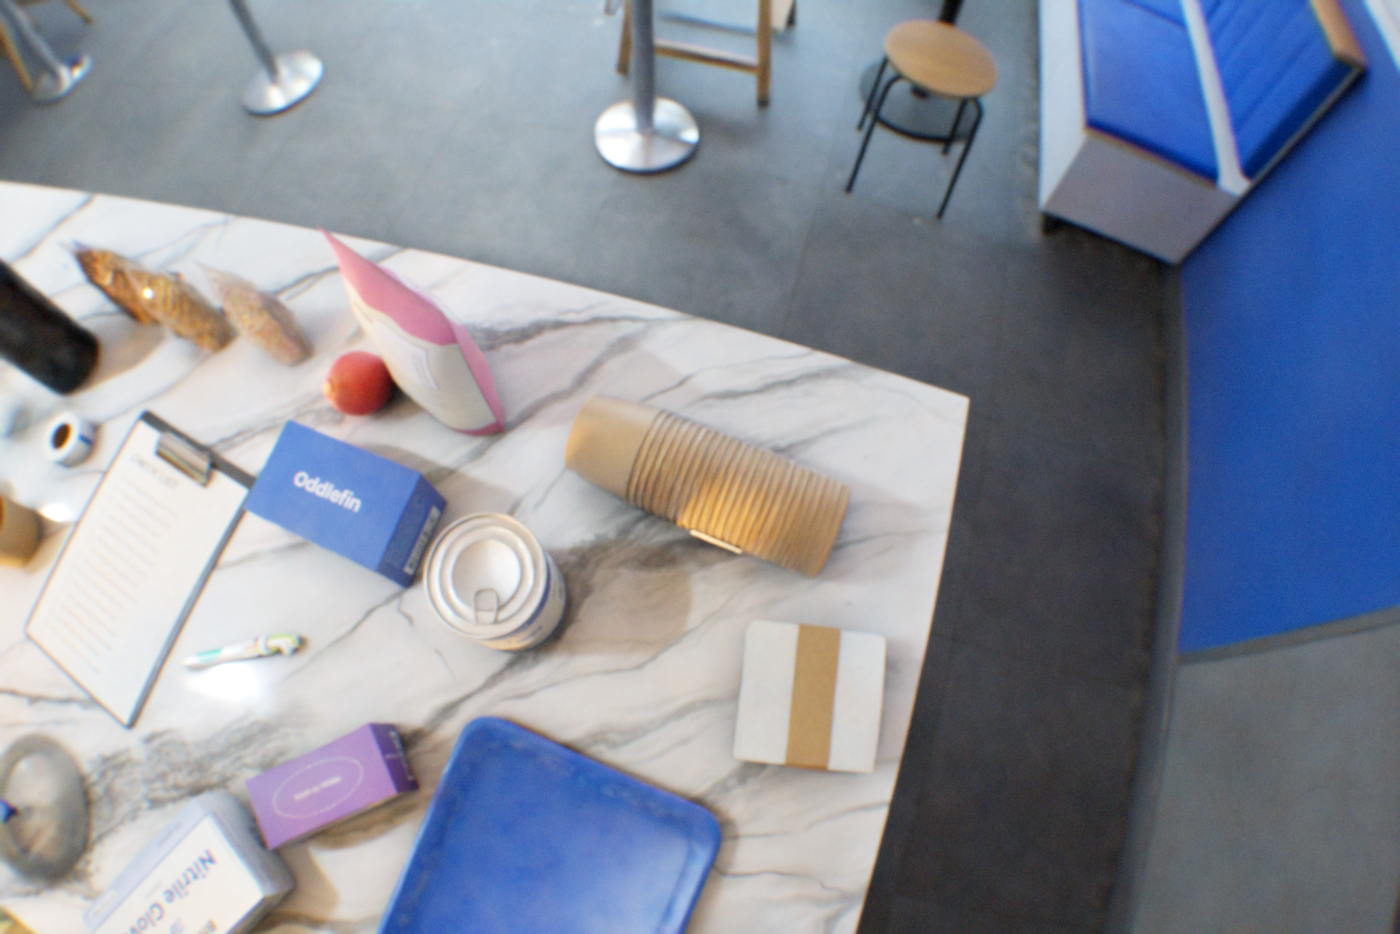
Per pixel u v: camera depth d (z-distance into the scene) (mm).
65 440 705
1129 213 1769
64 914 545
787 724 611
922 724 1534
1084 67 1626
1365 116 1067
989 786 1494
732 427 742
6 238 808
